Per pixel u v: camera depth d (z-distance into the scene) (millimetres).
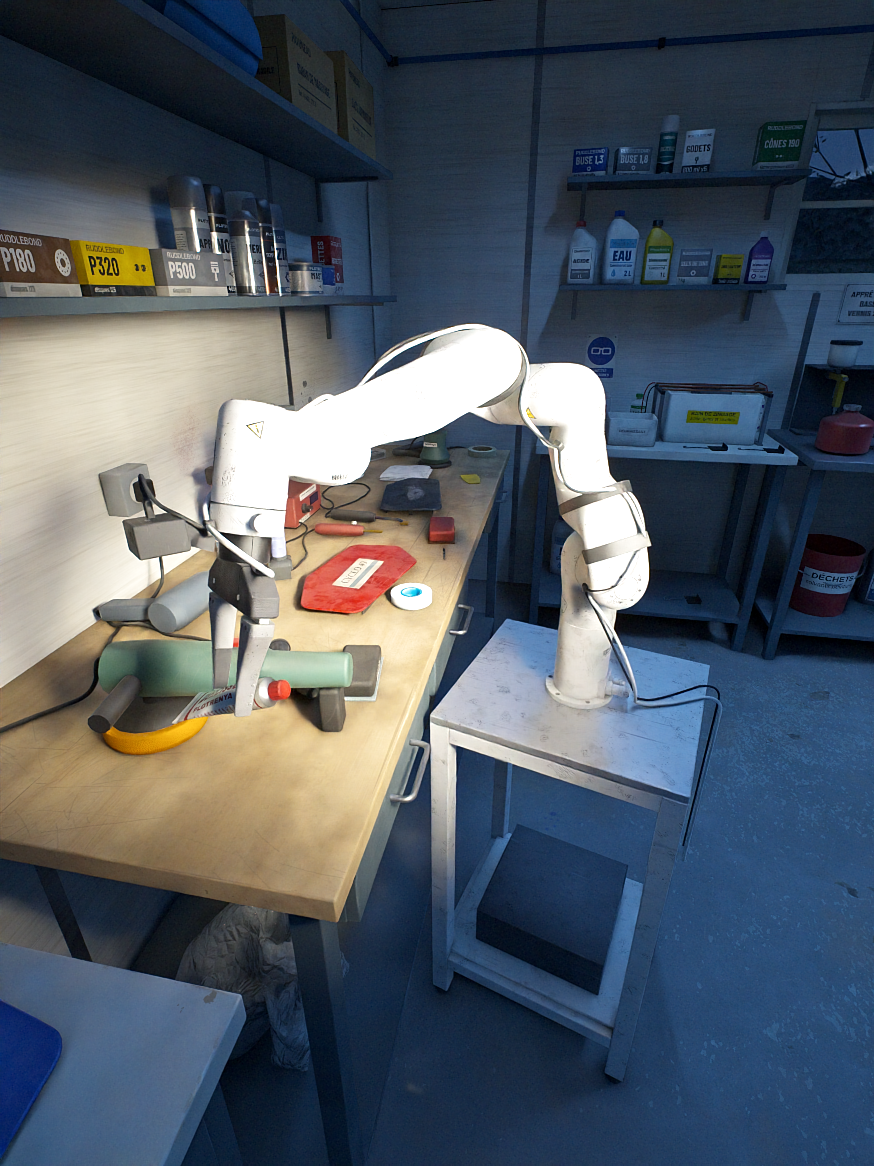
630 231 2426
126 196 1125
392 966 1277
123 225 1123
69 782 759
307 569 1348
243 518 589
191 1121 461
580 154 2345
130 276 911
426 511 1709
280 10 1623
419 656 1024
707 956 1456
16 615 964
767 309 2572
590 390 803
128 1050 490
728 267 2416
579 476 893
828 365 2540
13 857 689
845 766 2042
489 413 889
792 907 1572
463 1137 1143
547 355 2817
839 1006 1353
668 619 2966
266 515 584
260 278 1332
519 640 1272
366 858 763
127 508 1128
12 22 816
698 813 1857
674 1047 1280
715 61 2269
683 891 1614
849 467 2221
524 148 2497
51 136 956
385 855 1530
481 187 2585
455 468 2132
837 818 1839
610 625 935
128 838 681
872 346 2556
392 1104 1189
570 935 1244
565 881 1359
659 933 1508
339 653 815
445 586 1270
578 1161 1111
